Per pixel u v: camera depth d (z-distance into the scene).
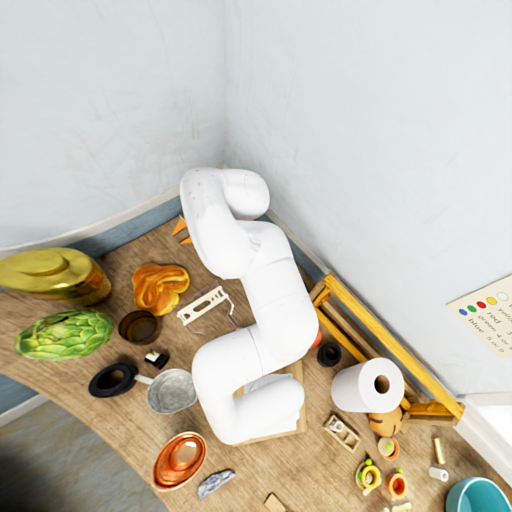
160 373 0.766
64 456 1.298
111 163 0.644
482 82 0.382
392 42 0.420
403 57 0.423
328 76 0.518
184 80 0.621
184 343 0.814
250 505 0.729
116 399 0.719
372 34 0.430
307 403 0.869
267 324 0.392
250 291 0.409
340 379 0.852
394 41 0.418
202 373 0.411
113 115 0.578
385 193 0.596
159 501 1.318
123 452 0.693
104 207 0.716
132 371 0.717
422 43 0.397
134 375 0.715
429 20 0.377
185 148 0.764
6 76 0.493
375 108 0.499
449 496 0.852
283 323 0.387
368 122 0.524
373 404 0.711
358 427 0.894
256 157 0.807
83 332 0.642
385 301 0.834
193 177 0.410
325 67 0.511
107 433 0.696
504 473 0.923
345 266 0.857
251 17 0.545
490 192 0.462
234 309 0.899
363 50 0.453
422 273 0.669
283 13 0.500
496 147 0.418
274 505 0.737
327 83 0.528
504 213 0.468
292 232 0.924
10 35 0.474
